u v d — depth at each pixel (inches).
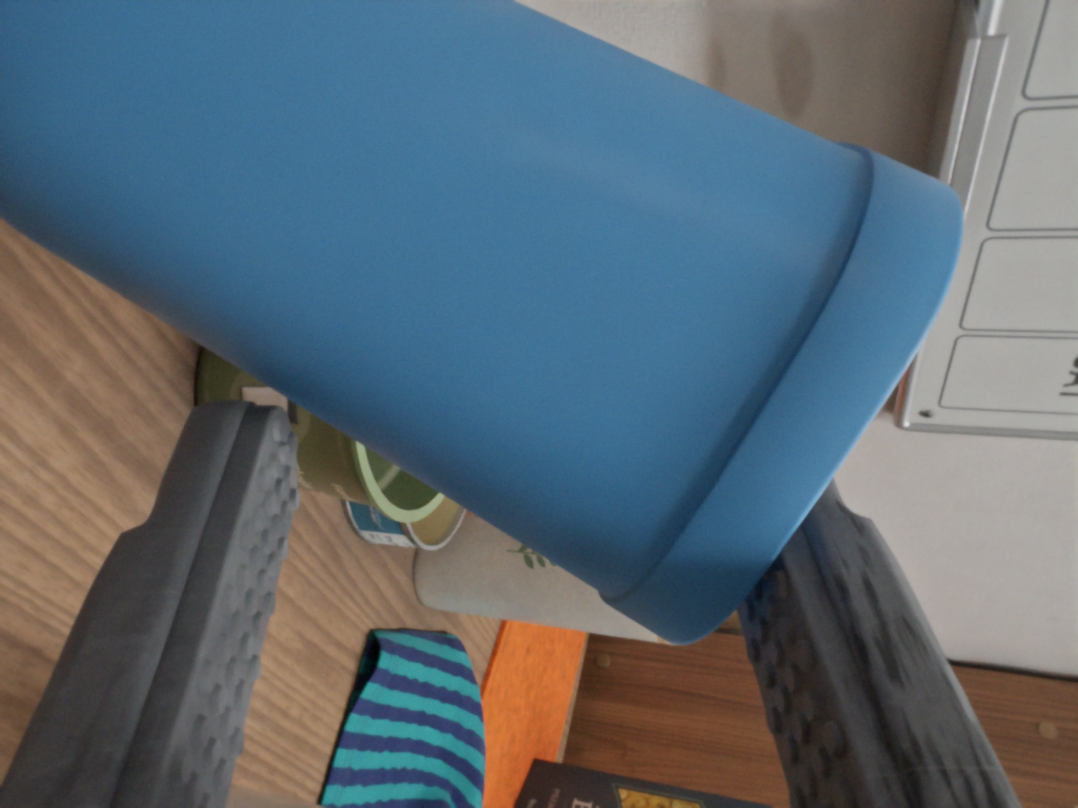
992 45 11.25
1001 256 15.62
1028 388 18.23
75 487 9.00
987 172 14.30
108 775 2.43
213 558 3.11
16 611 8.40
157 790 2.44
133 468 9.78
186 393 10.55
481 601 16.79
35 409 8.48
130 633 2.80
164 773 2.49
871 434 21.40
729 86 14.54
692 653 32.91
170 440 10.33
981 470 21.52
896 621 3.00
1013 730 28.71
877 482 23.04
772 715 3.32
